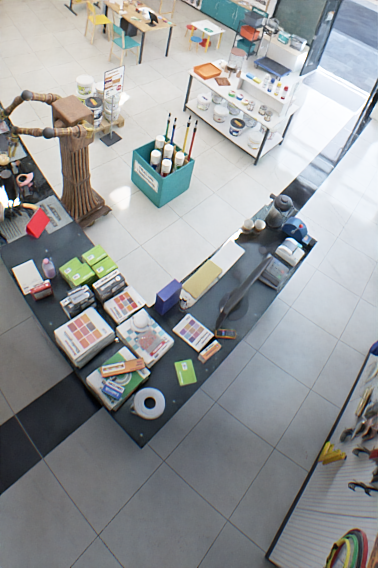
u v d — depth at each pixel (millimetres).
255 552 851
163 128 4749
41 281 1544
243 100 4613
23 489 845
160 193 3339
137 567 682
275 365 2155
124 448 1270
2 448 989
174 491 1101
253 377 2017
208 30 7285
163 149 3834
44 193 2150
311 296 2905
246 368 2082
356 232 3869
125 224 3116
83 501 904
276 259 2236
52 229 1915
